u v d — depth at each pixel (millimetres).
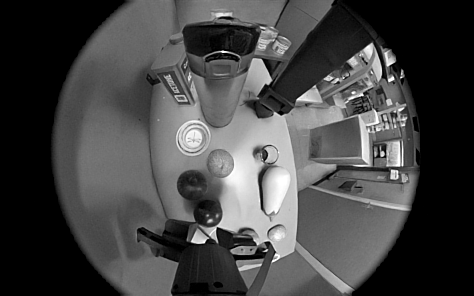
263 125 313
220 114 193
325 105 1329
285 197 307
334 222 459
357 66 269
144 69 197
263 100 202
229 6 283
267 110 259
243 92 312
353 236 214
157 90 271
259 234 285
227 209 279
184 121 280
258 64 334
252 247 87
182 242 73
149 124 262
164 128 270
